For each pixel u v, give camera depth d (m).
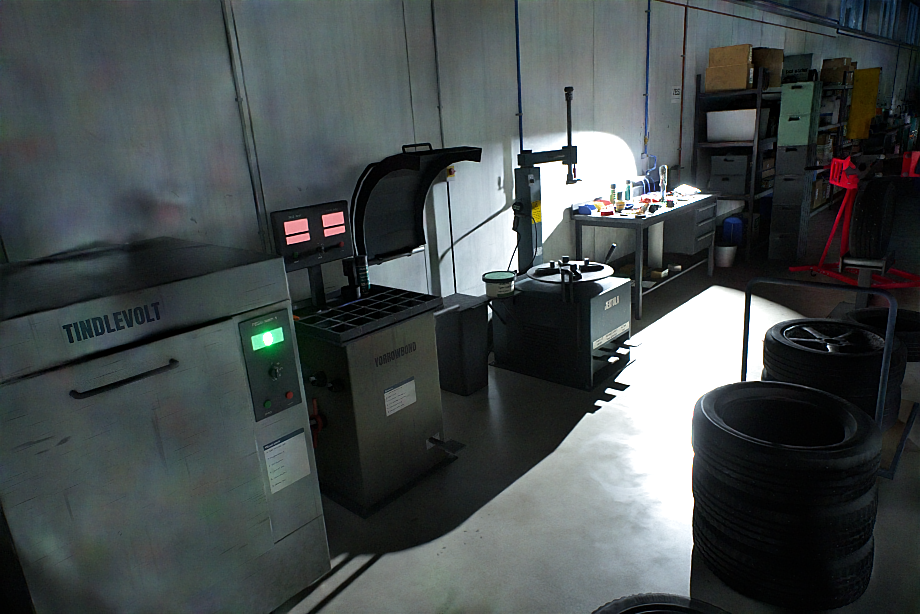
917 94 19.370
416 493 3.043
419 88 3.931
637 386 4.052
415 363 3.029
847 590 2.150
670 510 2.785
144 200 2.781
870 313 4.570
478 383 4.140
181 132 2.861
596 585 2.374
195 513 2.003
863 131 9.311
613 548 2.568
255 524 2.181
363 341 2.754
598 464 3.185
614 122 5.864
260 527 2.199
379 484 2.961
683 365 4.332
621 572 2.432
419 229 3.725
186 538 1.992
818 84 6.466
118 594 1.855
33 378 1.607
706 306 5.568
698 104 6.985
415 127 3.953
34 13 2.390
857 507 2.093
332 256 3.137
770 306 5.448
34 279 2.017
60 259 2.350
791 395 2.479
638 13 5.906
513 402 3.945
